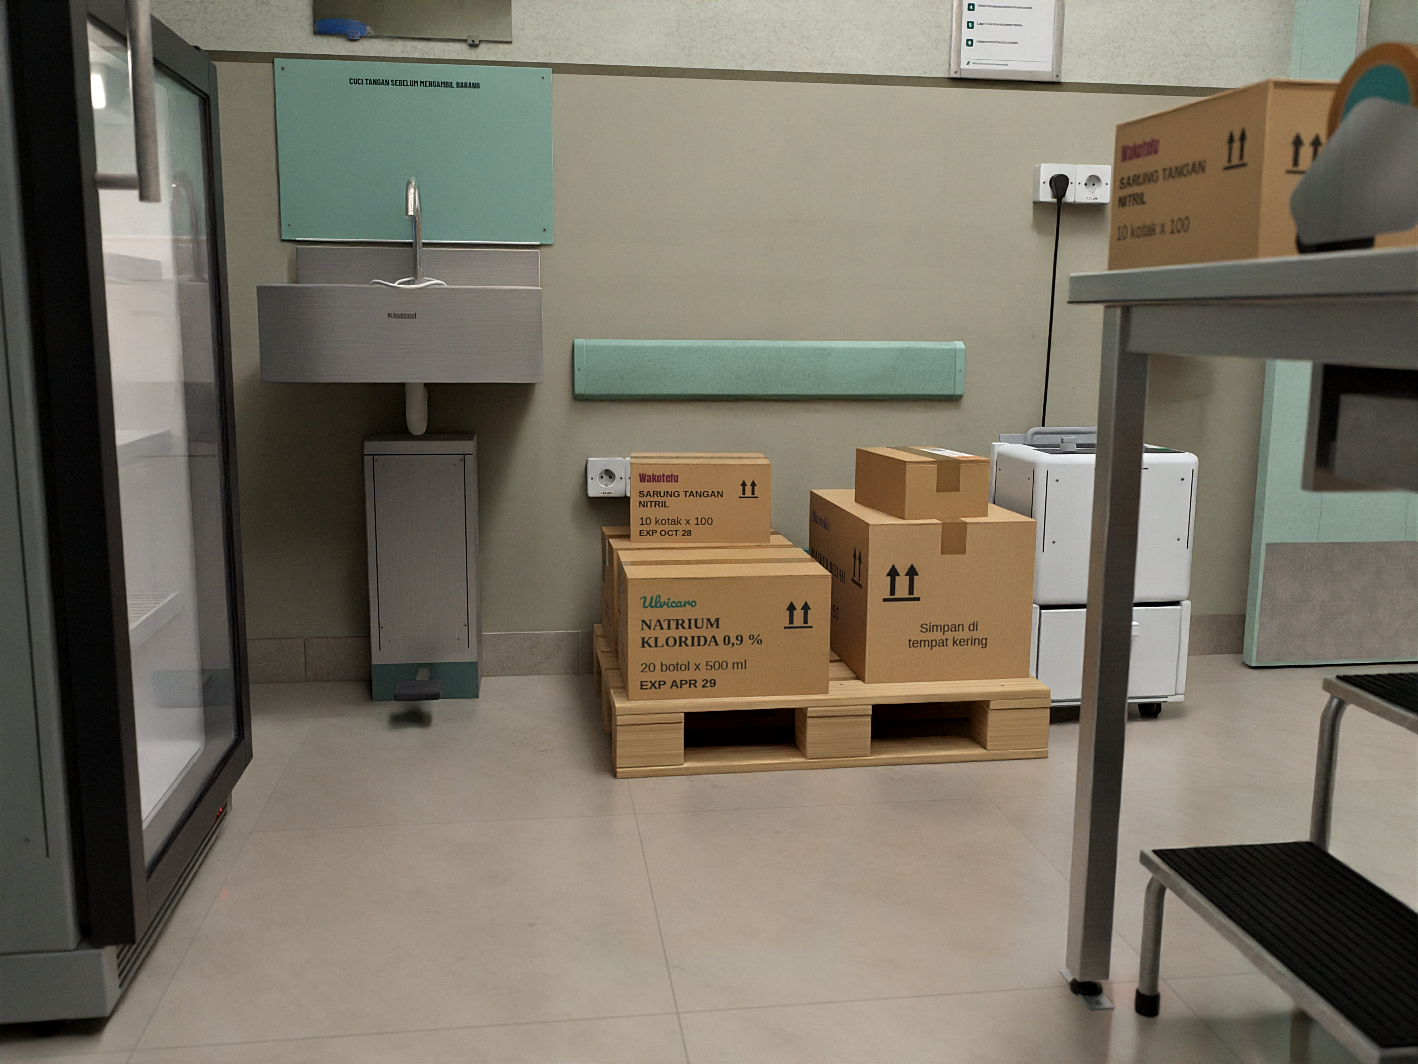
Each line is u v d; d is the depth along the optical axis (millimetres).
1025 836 1977
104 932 1374
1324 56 2723
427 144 2625
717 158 2718
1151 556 2484
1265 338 1112
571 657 2846
